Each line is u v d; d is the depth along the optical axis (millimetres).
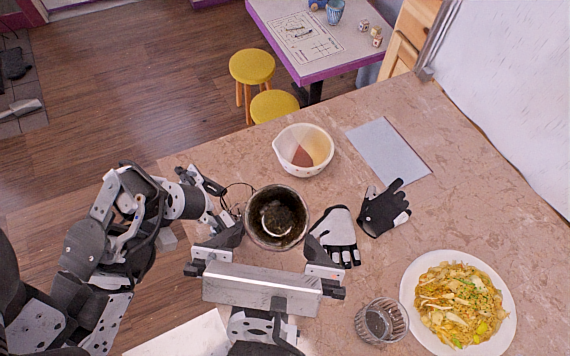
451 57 755
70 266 336
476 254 625
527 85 625
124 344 1278
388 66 1153
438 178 697
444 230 645
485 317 513
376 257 616
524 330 568
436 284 543
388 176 691
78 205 1529
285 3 1372
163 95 1837
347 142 731
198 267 294
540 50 581
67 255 340
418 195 677
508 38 616
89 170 1612
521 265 619
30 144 1667
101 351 386
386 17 1438
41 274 1385
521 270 614
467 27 689
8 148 1653
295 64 1218
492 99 702
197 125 1754
